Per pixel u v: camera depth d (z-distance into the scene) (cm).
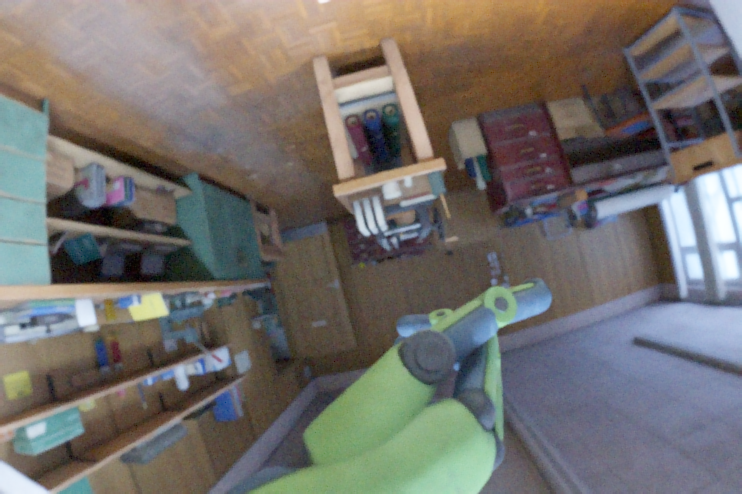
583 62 186.1
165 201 211.0
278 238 379.0
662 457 159.4
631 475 158.1
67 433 114.8
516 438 258.4
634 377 281.6
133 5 83.1
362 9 119.0
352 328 552.0
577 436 227.2
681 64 147.0
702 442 152.2
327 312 509.6
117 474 148.1
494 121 245.8
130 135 156.8
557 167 237.9
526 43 160.1
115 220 186.5
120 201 168.8
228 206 265.7
